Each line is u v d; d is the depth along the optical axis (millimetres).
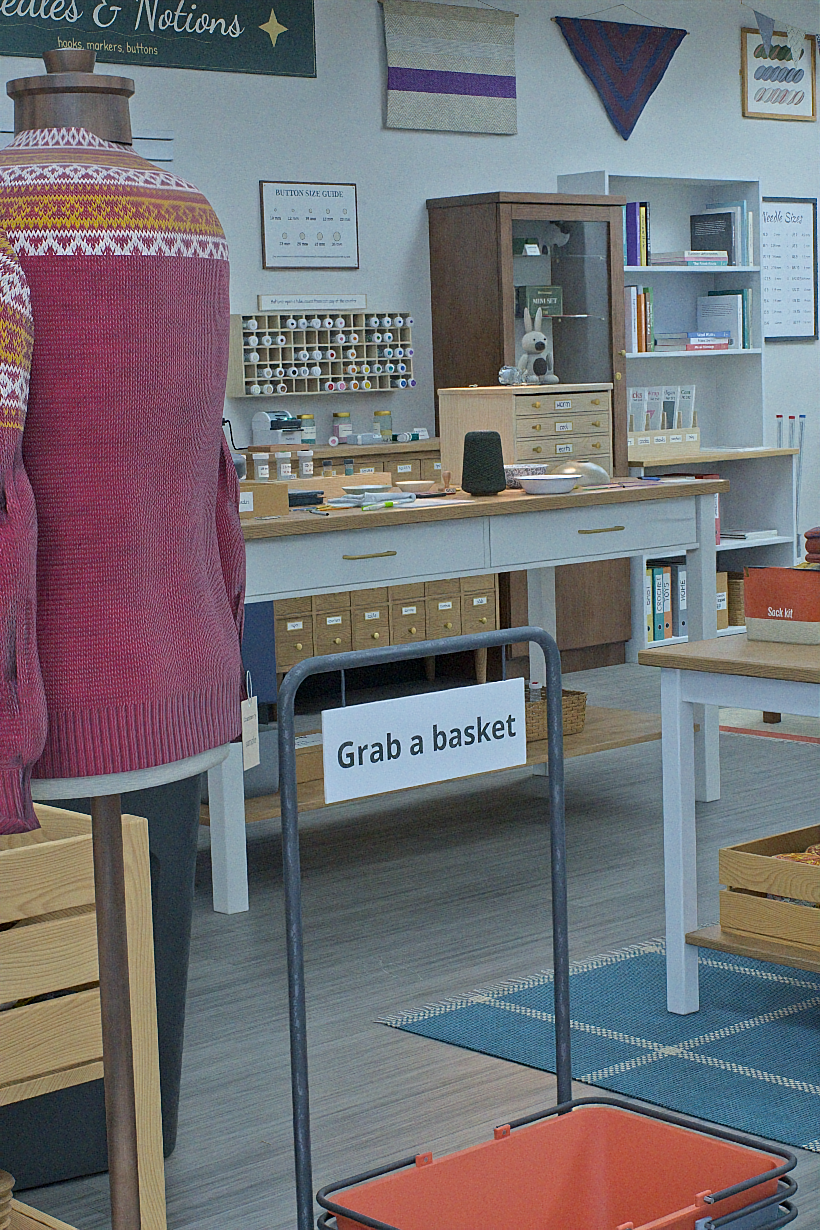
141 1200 2715
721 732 7515
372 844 5974
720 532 9790
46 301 1853
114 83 1967
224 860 5253
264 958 4872
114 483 1918
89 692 1912
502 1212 2572
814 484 10560
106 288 1874
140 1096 2704
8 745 1814
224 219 8196
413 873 5624
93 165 1905
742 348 9821
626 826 6094
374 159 8651
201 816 5304
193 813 3551
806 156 10371
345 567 5446
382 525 5464
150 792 3489
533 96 9191
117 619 1927
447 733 2539
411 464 8341
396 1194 2470
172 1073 3632
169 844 3526
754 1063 4037
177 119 8031
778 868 4205
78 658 1912
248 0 8191
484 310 8669
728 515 10059
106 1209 3455
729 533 9750
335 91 8502
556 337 9316
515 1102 3885
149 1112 2715
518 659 8827
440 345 8871
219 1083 4039
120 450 1915
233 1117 3856
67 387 1874
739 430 9964
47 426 1879
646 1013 4363
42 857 2598
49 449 1886
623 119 9502
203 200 2021
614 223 8974
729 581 9664
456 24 8853
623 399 9073
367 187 8636
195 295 1971
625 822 6146
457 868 5663
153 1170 2724
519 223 9167
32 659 1837
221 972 4772
